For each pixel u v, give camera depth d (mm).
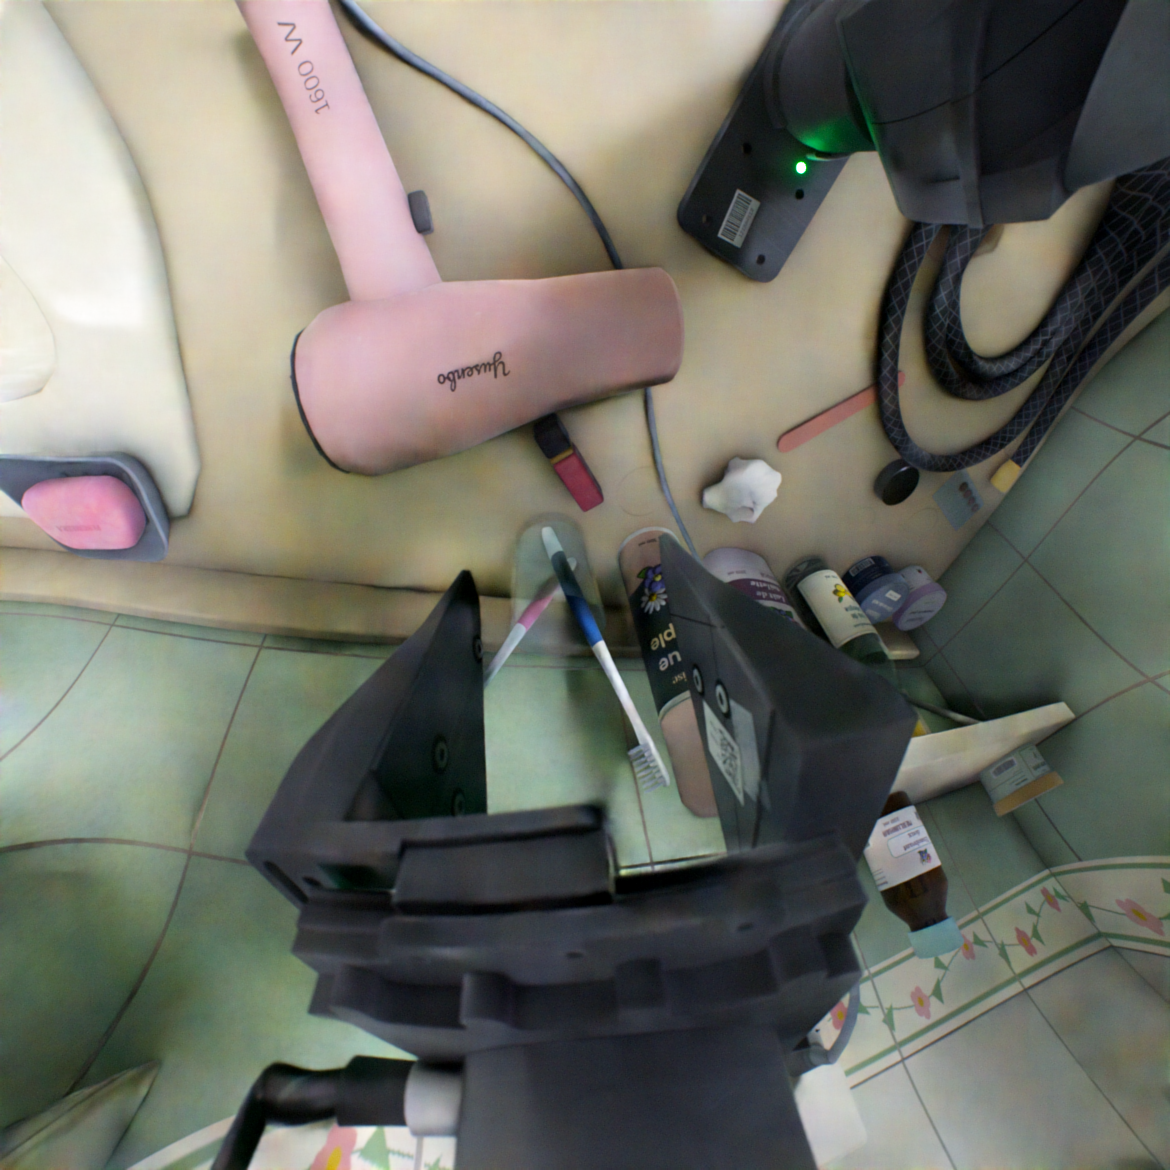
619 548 352
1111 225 196
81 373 176
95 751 192
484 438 205
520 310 171
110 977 137
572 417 271
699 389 269
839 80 114
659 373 201
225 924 163
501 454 282
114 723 208
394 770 69
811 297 234
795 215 194
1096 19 66
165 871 168
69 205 134
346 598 326
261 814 212
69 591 241
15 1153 98
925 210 106
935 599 405
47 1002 131
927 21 70
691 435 291
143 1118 120
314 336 158
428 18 127
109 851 163
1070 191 76
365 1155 124
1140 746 248
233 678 265
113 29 118
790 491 335
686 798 215
